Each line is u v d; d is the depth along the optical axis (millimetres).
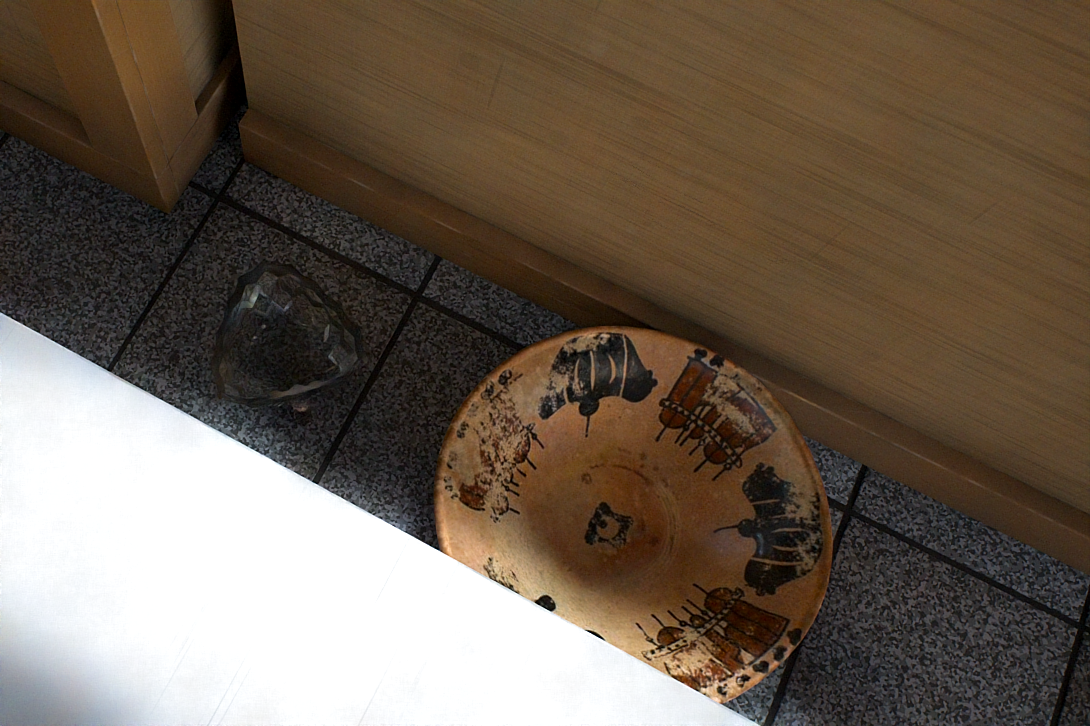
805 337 693
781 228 599
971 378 640
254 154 824
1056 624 751
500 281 809
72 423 533
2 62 762
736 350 746
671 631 698
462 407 707
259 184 841
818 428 764
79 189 834
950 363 637
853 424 732
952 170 492
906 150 495
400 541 520
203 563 514
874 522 772
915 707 730
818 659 738
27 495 521
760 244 623
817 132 514
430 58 620
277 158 809
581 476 754
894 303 610
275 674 498
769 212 591
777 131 527
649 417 748
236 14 684
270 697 495
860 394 725
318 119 757
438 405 787
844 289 622
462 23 575
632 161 612
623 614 718
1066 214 481
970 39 422
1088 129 433
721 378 726
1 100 790
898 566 760
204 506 522
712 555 727
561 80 577
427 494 766
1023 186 479
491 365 798
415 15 590
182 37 722
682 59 515
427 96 658
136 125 698
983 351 609
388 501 763
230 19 785
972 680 737
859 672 736
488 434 715
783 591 686
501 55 583
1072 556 747
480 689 499
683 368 730
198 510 522
